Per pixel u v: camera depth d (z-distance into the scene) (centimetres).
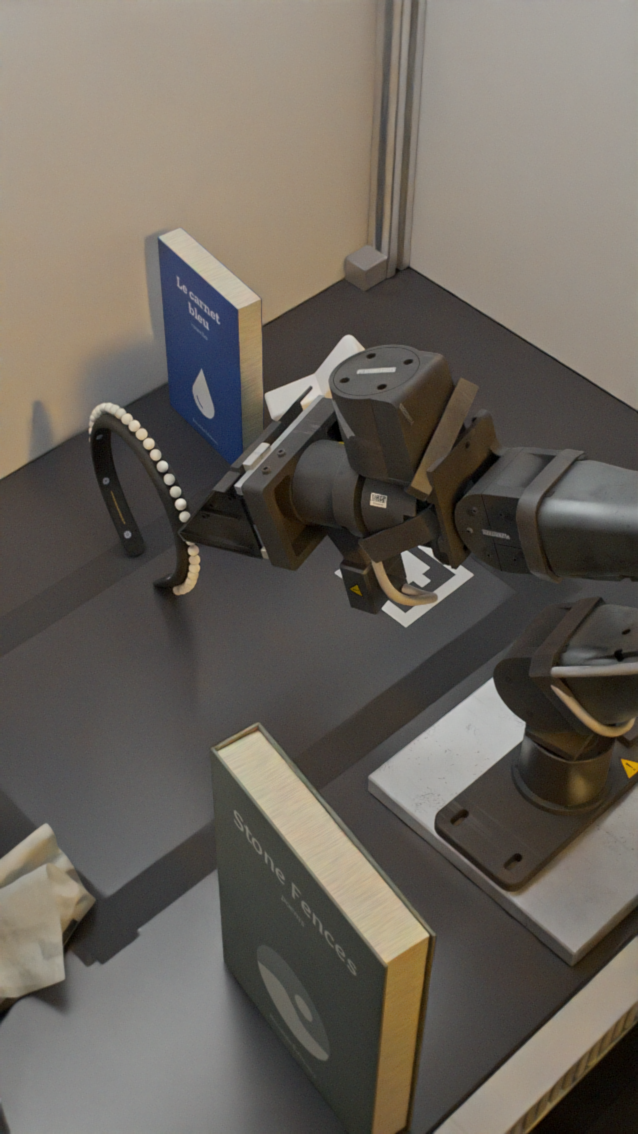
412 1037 88.3
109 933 106.2
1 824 111.7
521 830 108.7
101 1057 100.4
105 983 103.8
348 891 82.0
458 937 106.3
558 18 124.7
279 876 86.8
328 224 146.8
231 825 90.2
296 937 89.0
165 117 124.5
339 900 81.7
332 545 129.9
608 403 141.8
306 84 134.0
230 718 118.1
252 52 127.3
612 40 121.8
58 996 103.1
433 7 134.1
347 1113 95.6
